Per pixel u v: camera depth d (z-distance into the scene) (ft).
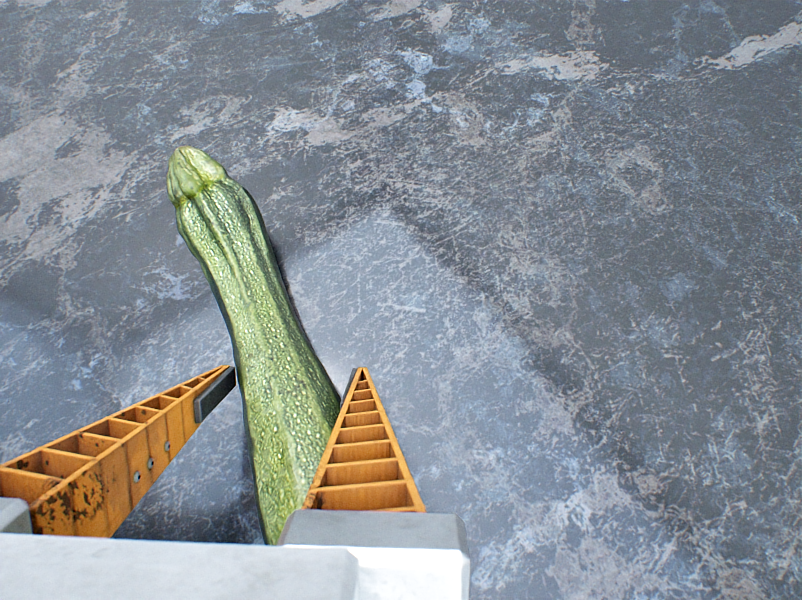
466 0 0.958
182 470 0.618
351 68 0.893
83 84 0.905
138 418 0.461
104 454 0.360
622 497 0.586
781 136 0.796
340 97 0.865
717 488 0.585
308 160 0.810
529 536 0.573
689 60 0.872
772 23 0.904
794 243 0.715
